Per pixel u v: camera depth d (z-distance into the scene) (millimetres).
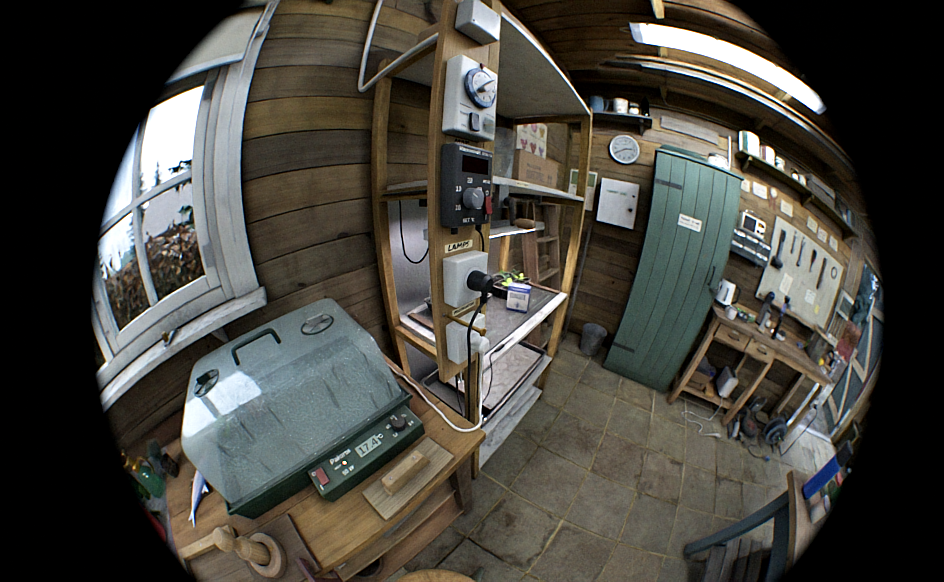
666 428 1239
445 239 355
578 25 503
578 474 1048
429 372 1162
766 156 446
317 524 211
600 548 626
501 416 983
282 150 325
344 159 489
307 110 315
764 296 885
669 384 1496
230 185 239
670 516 661
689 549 396
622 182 1404
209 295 280
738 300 1142
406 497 304
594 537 691
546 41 748
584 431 1319
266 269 423
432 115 243
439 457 388
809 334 551
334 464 298
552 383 1727
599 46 652
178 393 183
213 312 283
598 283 2002
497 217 1183
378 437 372
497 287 1021
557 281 1776
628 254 1720
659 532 600
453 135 279
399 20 278
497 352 712
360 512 263
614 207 1534
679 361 1375
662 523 642
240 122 171
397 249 770
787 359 613
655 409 1416
